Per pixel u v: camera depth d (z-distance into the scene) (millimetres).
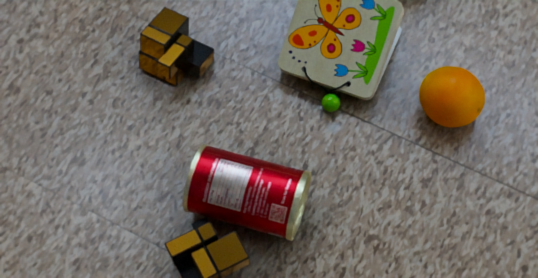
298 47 1028
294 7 1097
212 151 950
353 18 1011
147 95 1053
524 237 973
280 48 1074
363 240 975
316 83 1030
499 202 989
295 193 921
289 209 919
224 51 1074
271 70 1062
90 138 1032
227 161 940
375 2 1004
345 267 964
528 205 987
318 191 999
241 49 1075
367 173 1007
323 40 1021
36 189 1008
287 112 1040
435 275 958
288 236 935
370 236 977
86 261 973
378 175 1006
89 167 1018
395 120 1032
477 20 1083
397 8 999
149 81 1060
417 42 1073
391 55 1067
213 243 925
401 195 995
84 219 993
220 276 924
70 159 1022
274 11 1095
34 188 1009
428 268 961
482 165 1007
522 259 963
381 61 1009
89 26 1093
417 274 959
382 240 975
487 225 979
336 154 1017
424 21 1084
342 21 1014
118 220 991
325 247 973
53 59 1075
